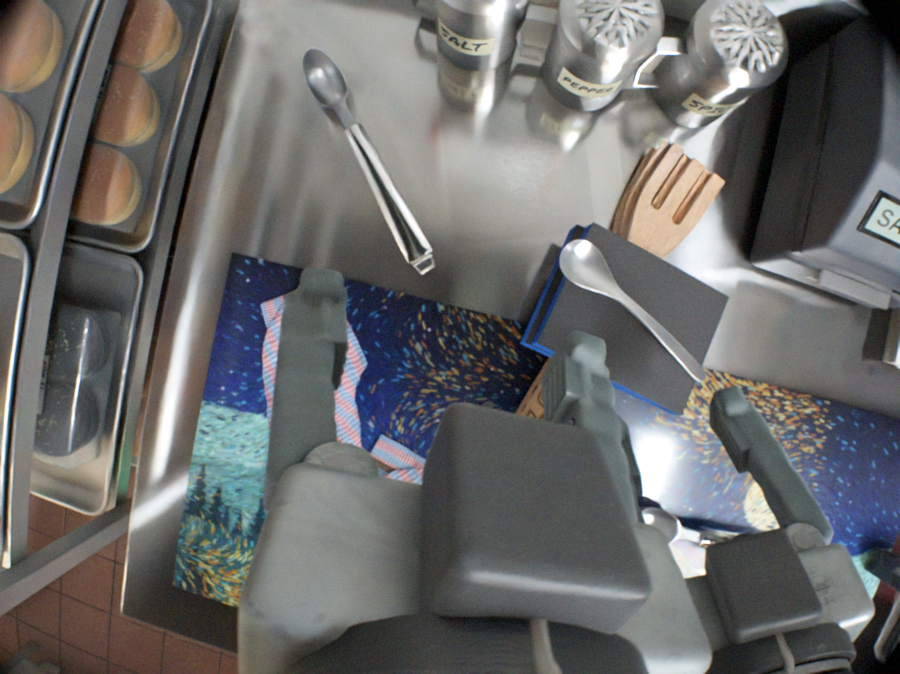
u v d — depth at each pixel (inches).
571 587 2.49
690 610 3.45
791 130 13.96
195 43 20.90
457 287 15.92
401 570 3.15
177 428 16.65
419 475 15.90
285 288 16.03
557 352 7.65
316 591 2.88
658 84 14.62
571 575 2.51
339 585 2.95
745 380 15.58
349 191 15.86
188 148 21.00
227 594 16.85
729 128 15.19
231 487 16.56
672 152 14.41
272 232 16.06
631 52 11.80
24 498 15.66
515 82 15.41
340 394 15.45
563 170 15.53
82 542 18.27
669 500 15.95
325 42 15.57
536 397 14.16
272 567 2.93
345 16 15.48
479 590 2.47
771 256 13.87
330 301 6.74
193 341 16.42
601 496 3.06
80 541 18.26
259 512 16.58
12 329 14.47
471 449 3.10
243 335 16.19
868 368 15.48
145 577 17.11
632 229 14.53
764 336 15.59
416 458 16.04
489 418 3.42
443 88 15.52
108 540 20.10
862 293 13.00
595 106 14.95
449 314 15.85
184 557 16.83
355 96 15.65
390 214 15.39
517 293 15.85
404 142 15.69
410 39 15.45
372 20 15.45
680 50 12.50
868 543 15.74
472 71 15.44
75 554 17.86
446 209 15.77
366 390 16.14
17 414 14.77
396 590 3.03
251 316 16.14
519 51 14.44
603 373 7.38
